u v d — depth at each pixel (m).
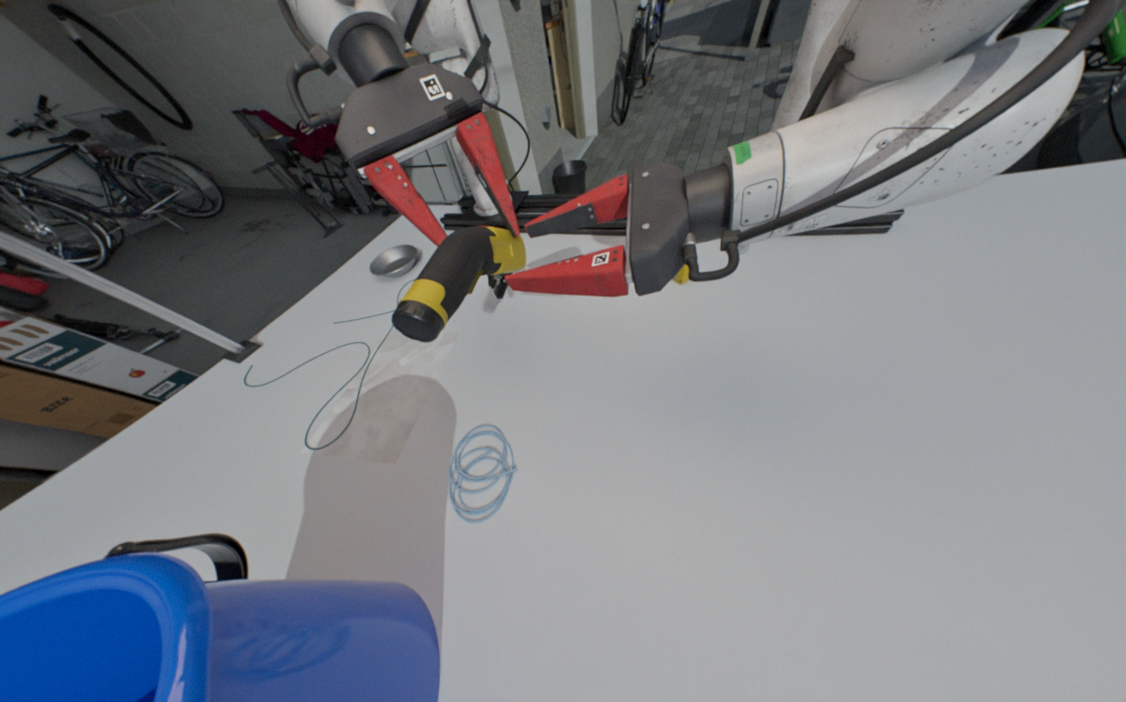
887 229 0.567
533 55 2.114
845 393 0.420
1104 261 0.467
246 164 4.133
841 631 0.299
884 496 0.349
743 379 0.460
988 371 0.407
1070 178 0.562
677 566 0.344
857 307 0.495
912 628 0.295
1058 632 0.288
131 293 0.637
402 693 0.282
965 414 0.383
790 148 0.203
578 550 0.372
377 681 0.261
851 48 0.201
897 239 0.561
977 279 0.485
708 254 0.647
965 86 0.177
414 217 0.318
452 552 0.402
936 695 0.276
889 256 0.542
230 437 0.618
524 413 0.505
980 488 0.343
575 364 0.545
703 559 0.343
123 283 3.425
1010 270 0.484
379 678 0.264
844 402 0.413
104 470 0.633
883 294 0.500
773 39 3.665
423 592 0.383
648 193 0.259
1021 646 0.286
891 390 0.412
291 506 0.496
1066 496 0.333
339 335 0.756
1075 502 0.330
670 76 4.038
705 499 0.376
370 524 0.449
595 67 3.066
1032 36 0.175
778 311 0.521
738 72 3.522
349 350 0.712
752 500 0.366
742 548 0.343
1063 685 0.275
